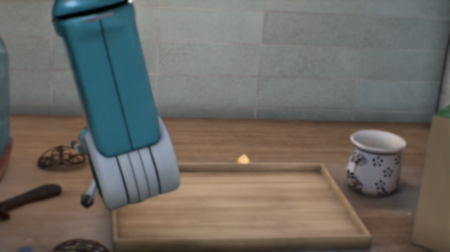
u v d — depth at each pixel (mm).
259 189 1272
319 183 1309
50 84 1519
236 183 1287
